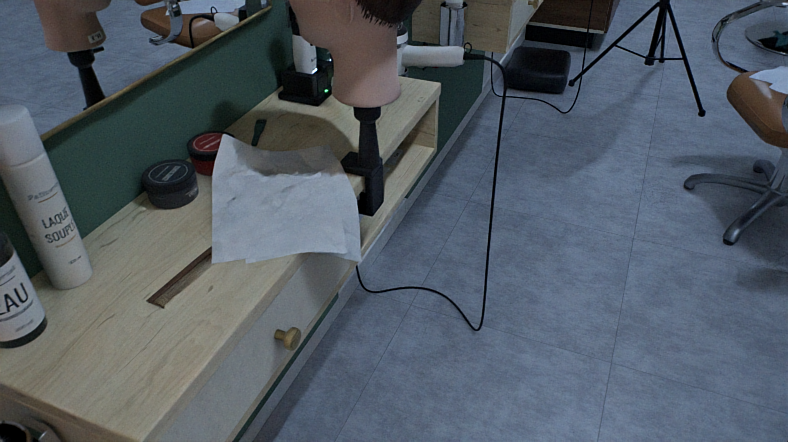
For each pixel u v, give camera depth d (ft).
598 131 9.096
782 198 7.162
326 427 5.139
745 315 6.108
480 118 9.457
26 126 2.191
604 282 6.508
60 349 2.320
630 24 12.643
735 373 5.541
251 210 2.996
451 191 7.889
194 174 3.042
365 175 3.226
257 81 3.885
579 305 6.241
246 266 2.686
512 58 10.476
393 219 7.091
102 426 2.056
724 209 7.520
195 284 2.598
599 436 5.045
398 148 4.424
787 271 6.616
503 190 7.895
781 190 7.143
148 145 3.121
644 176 8.121
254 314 2.509
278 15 3.934
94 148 2.806
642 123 9.277
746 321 6.044
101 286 2.594
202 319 2.436
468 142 8.877
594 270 6.660
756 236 7.097
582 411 5.238
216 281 2.611
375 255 6.796
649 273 6.613
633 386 5.439
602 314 6.138
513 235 7.157
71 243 2.489
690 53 11.401
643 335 5.912
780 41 11.523
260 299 2.529
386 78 2.864
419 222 7.374
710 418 5.171
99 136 2.817
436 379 5.522
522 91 10.195
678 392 5.383
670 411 5.229
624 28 12.464
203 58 3.359
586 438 5.032
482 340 5.883
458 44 5.758
